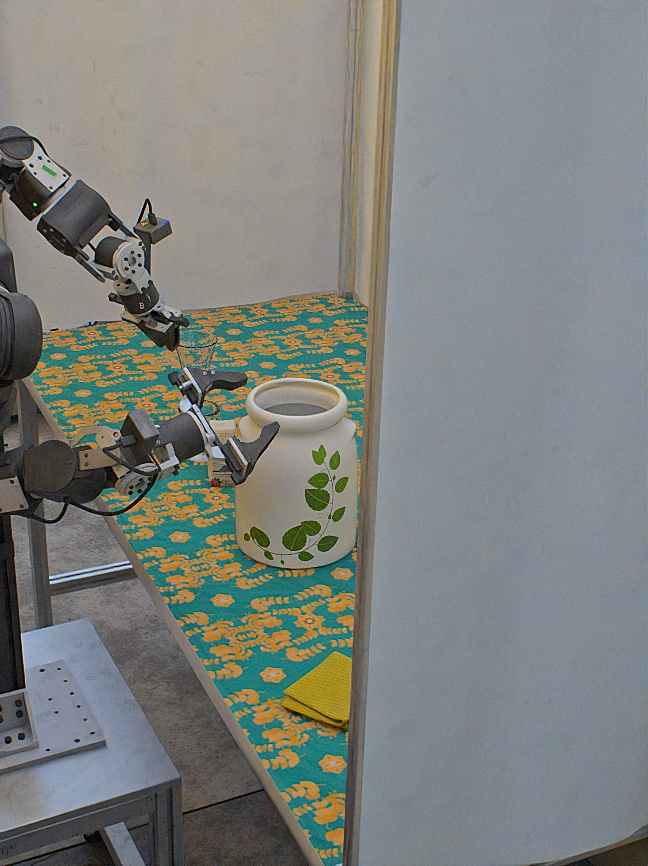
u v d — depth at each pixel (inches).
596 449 45.84
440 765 49.51
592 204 41.66
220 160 103.73
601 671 50.40
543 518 46.65
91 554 131.34
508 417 43.78
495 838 53.12
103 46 96.31
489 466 44.24
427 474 43.06
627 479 46.78
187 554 74.43
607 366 44.47
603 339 43.98
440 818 50.91
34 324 61.11
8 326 60.55
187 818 98.57
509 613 48.05
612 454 46.09
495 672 49.07
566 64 38.93
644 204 42.16
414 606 45.28
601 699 51.05
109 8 95.25
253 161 104.84
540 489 46.03
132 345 101.29
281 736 60.56
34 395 94.80
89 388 94.01
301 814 56.05
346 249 110.74
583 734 51.52
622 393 45.09
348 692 62.88
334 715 61.18
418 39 36.59
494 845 53.28
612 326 43.84
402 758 48.21
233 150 103.80
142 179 101.62
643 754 53.50
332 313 108.62
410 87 37.13
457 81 37.48
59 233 76.01
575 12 38.31
